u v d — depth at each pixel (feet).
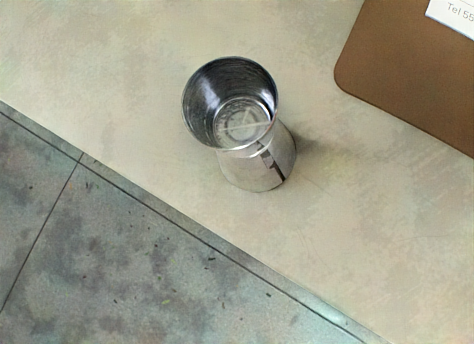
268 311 3.594
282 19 0.782
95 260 4.118
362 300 0.696
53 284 4.237
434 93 0.674
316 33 0.759
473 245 0.642
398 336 0.670
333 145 0.734
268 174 0.689
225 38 0.813
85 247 4.163
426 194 0.677
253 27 0.798
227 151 0.522
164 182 0.822
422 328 0.658
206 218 0.792
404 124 0.698
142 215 4.015
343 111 0.734
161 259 3.921
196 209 0.799
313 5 0.765
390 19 0.707
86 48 0.907
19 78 0.956
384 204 0.699
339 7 0.749
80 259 4.168
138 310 3.942
